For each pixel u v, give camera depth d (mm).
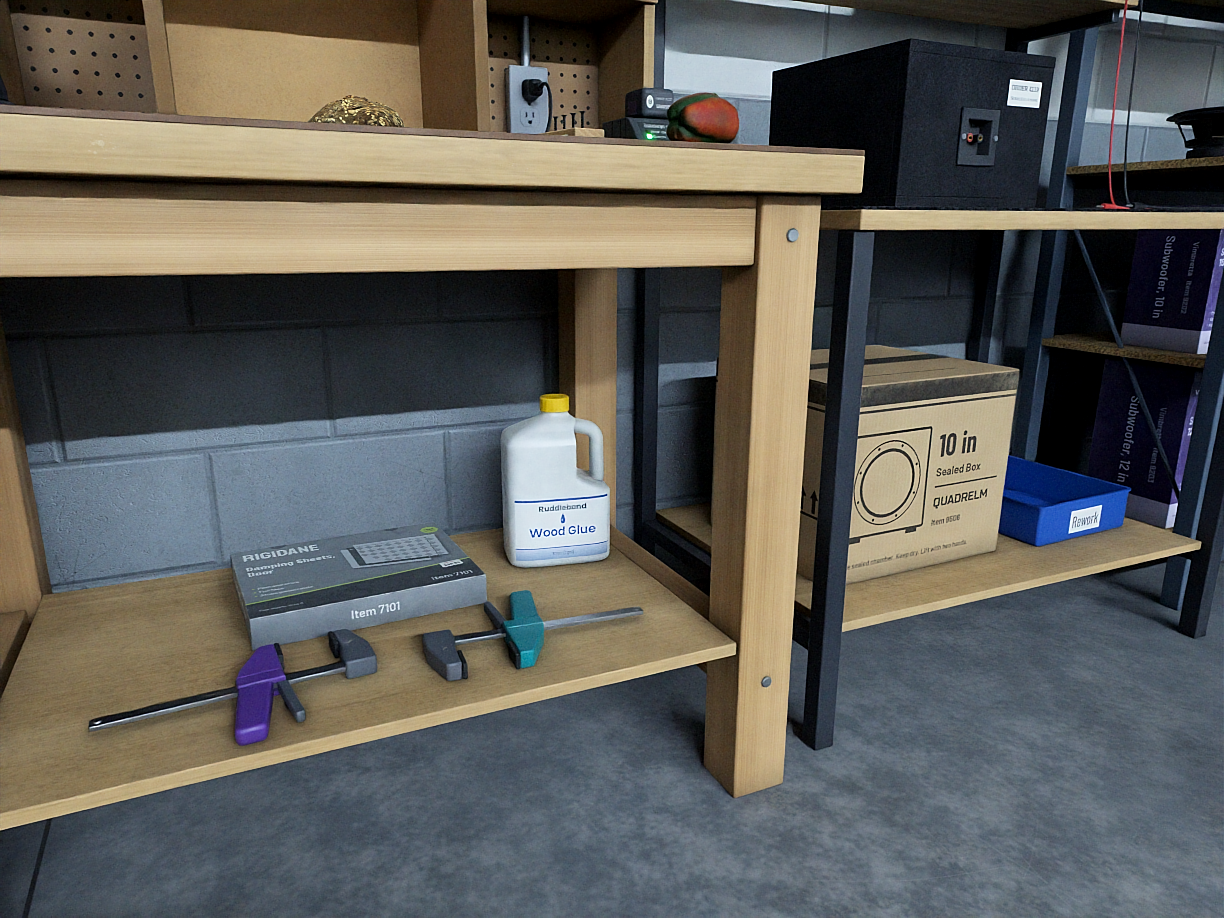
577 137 851
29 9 1196
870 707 1444
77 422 1358
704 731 1372
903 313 2011
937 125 1236
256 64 1110
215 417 1440
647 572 1433
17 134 666
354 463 1556
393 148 781
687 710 1431
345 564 1290
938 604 1387
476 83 976
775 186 958
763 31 1688
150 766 886
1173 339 1829
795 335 1062
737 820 1169
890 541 1465
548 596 1288
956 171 1274
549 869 1079
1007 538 1664
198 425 1432
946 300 2057
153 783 869
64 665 1086
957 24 1877
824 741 1324
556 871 1076
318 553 1331
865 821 1169
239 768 903
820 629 1274
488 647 1133
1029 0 1649
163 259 766
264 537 1521
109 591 1301
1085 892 1051
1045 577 1485
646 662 1097
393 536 1404
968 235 2036
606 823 1162
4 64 1098
